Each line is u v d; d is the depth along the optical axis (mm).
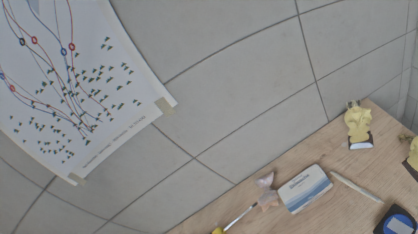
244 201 311
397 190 353
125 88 112
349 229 293
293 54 311
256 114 310
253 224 278
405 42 558
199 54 188
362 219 309
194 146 230
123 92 111
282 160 396
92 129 75
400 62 597
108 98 93
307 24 300
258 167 374
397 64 590
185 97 193
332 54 379
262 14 233
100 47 71
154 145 167
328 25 333
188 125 210
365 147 426
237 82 254
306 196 315
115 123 106
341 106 494
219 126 258
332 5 314
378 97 613
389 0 410
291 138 414
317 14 303
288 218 300
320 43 342
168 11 131
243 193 325
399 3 440
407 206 327
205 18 173
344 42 385
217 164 281
